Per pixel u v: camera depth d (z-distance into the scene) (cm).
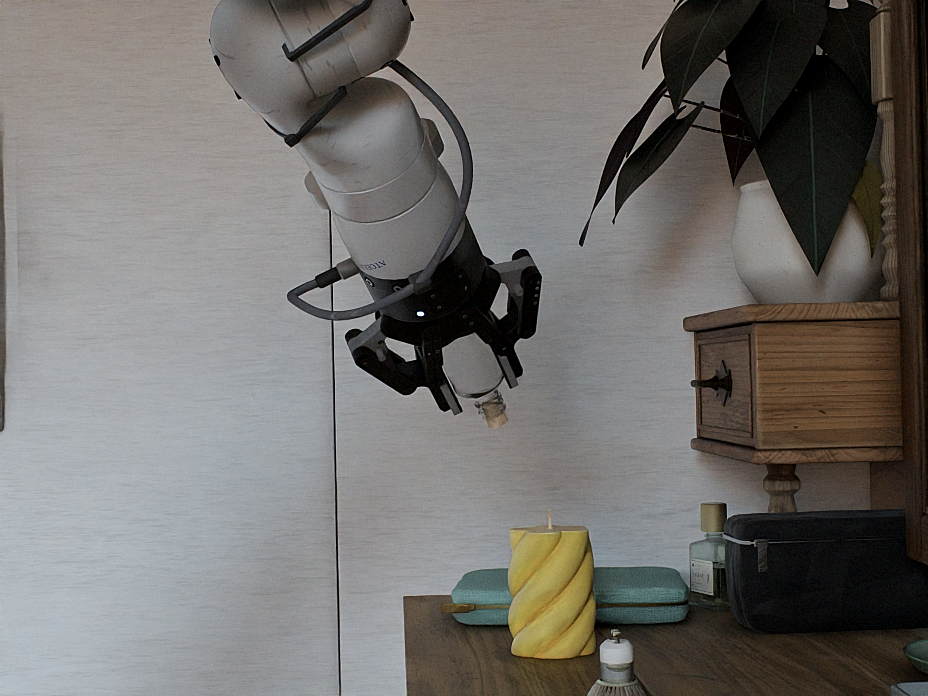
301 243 173.5
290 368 173.2
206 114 173.4
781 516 142.7
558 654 127.7
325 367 173.3
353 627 171.7
